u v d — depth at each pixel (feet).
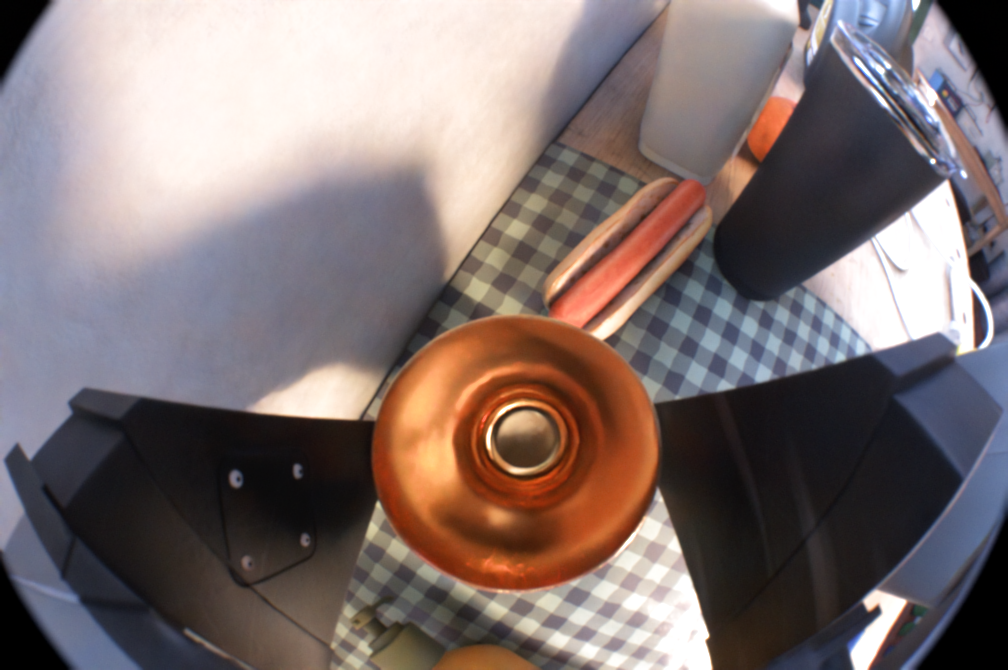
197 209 0.217
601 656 0.503
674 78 0.526
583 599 0.551
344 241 0.418
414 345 0.728
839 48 0.173
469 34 0.368
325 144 0.307
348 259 0.443
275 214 0.301
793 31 0.280
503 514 0.481
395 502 0.315
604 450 0.461
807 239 0.407
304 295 0.400
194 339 0.271
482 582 0.273
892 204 0.227
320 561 0.191
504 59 0.466
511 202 0.789
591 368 0.387
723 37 0.373
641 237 0.608
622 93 0.860
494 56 0.442
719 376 0.635
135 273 0.182
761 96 0.447
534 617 0.552
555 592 0.565
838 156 0.265
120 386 0.195
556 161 0.808
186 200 0.202
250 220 0.276
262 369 0.386
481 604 0.571
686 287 0.692
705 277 0.693
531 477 0.625
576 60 0.676
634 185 0.770
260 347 0.368
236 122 0.206
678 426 0.251
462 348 0.376
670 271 0.623
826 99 0.240
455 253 0.721
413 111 0.386
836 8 0.412
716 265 0.698
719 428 0.186
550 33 0.517
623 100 0.851
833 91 0.220
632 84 0.868
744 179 0.751
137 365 0.210
